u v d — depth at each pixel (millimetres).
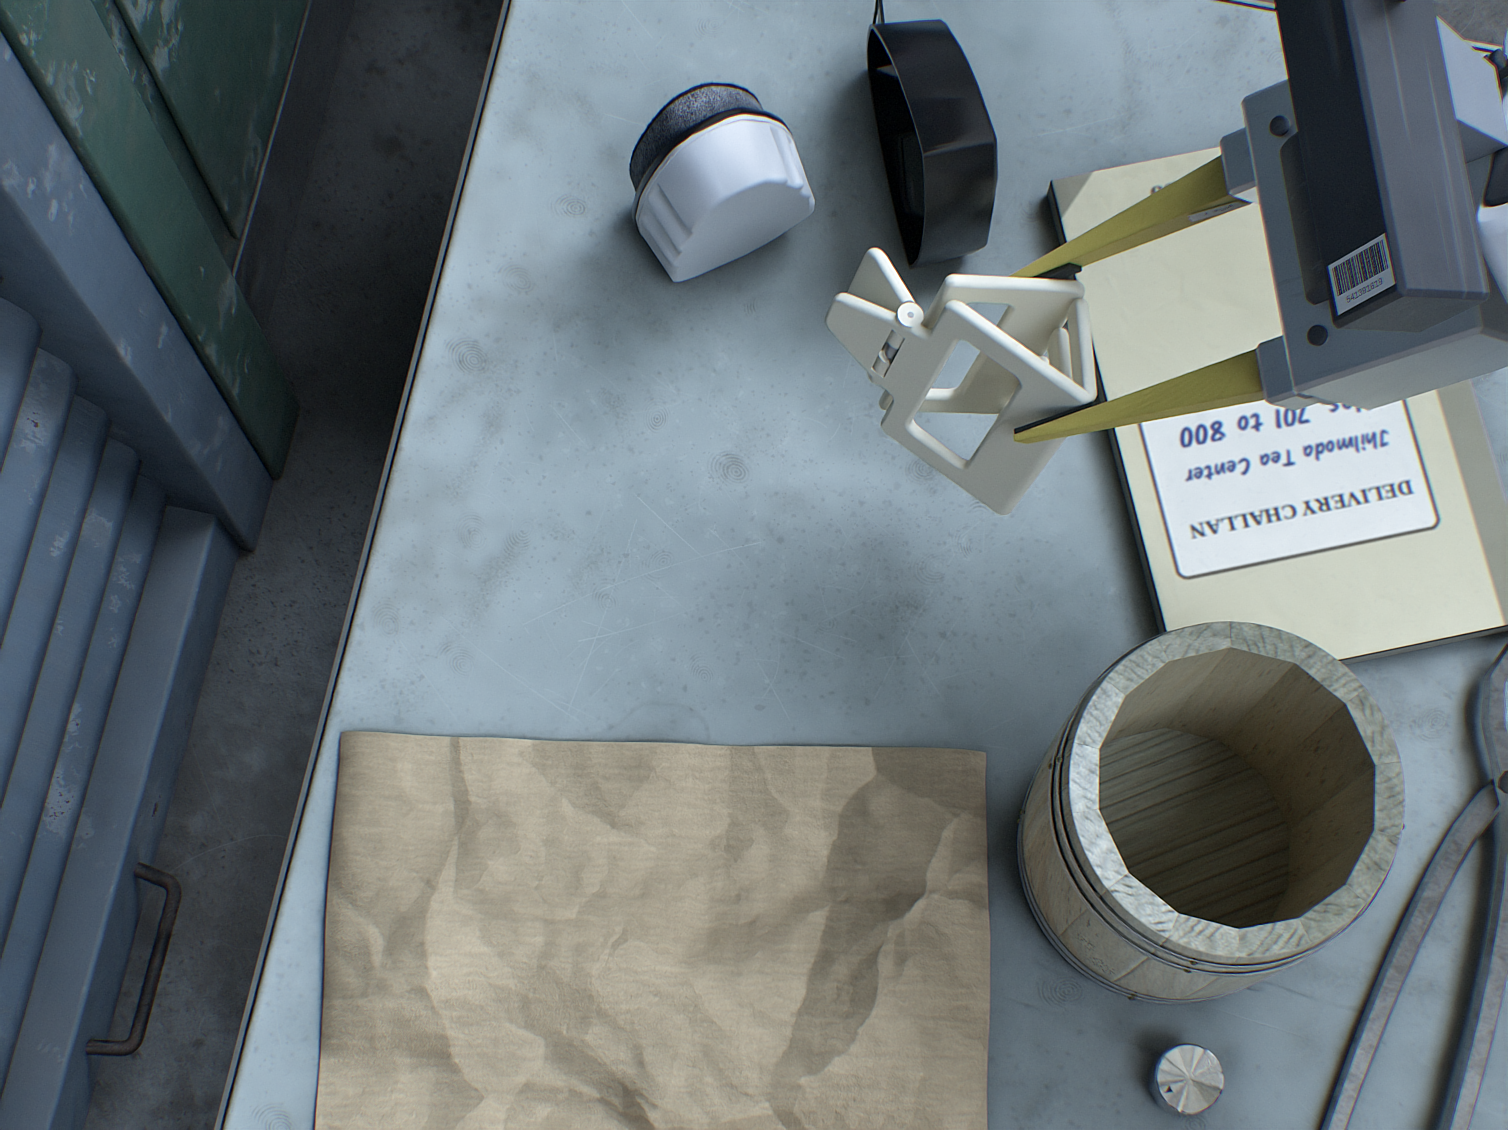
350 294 1760
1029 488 925
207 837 1662
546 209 954
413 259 1766
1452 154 581
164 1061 1624
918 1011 856
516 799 893
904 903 875
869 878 881
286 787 1670
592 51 971
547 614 914
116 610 1559
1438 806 894
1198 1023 875
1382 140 571
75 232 1228
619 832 890
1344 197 579
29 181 1154
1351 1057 866
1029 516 922
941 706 904
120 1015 1632
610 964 865
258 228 1668
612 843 889
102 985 1583
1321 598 900
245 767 1674
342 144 1789
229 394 1551
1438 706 904
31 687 1416
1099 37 972
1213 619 899
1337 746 790
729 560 919
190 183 1509
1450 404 919
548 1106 867
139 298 1349
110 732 1593
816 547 920
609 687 906
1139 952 778
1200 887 874
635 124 963
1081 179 942
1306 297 694
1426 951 881
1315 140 588
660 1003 860
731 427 932
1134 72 968
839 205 954
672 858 887
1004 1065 871
